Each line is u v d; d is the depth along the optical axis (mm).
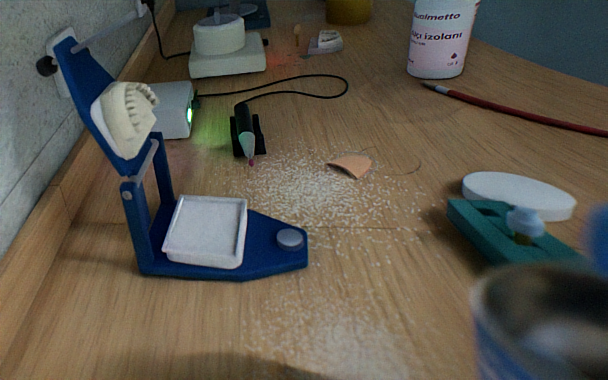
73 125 604
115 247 476
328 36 882
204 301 390
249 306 376
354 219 443
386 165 510
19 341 392
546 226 410
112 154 389
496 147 508
